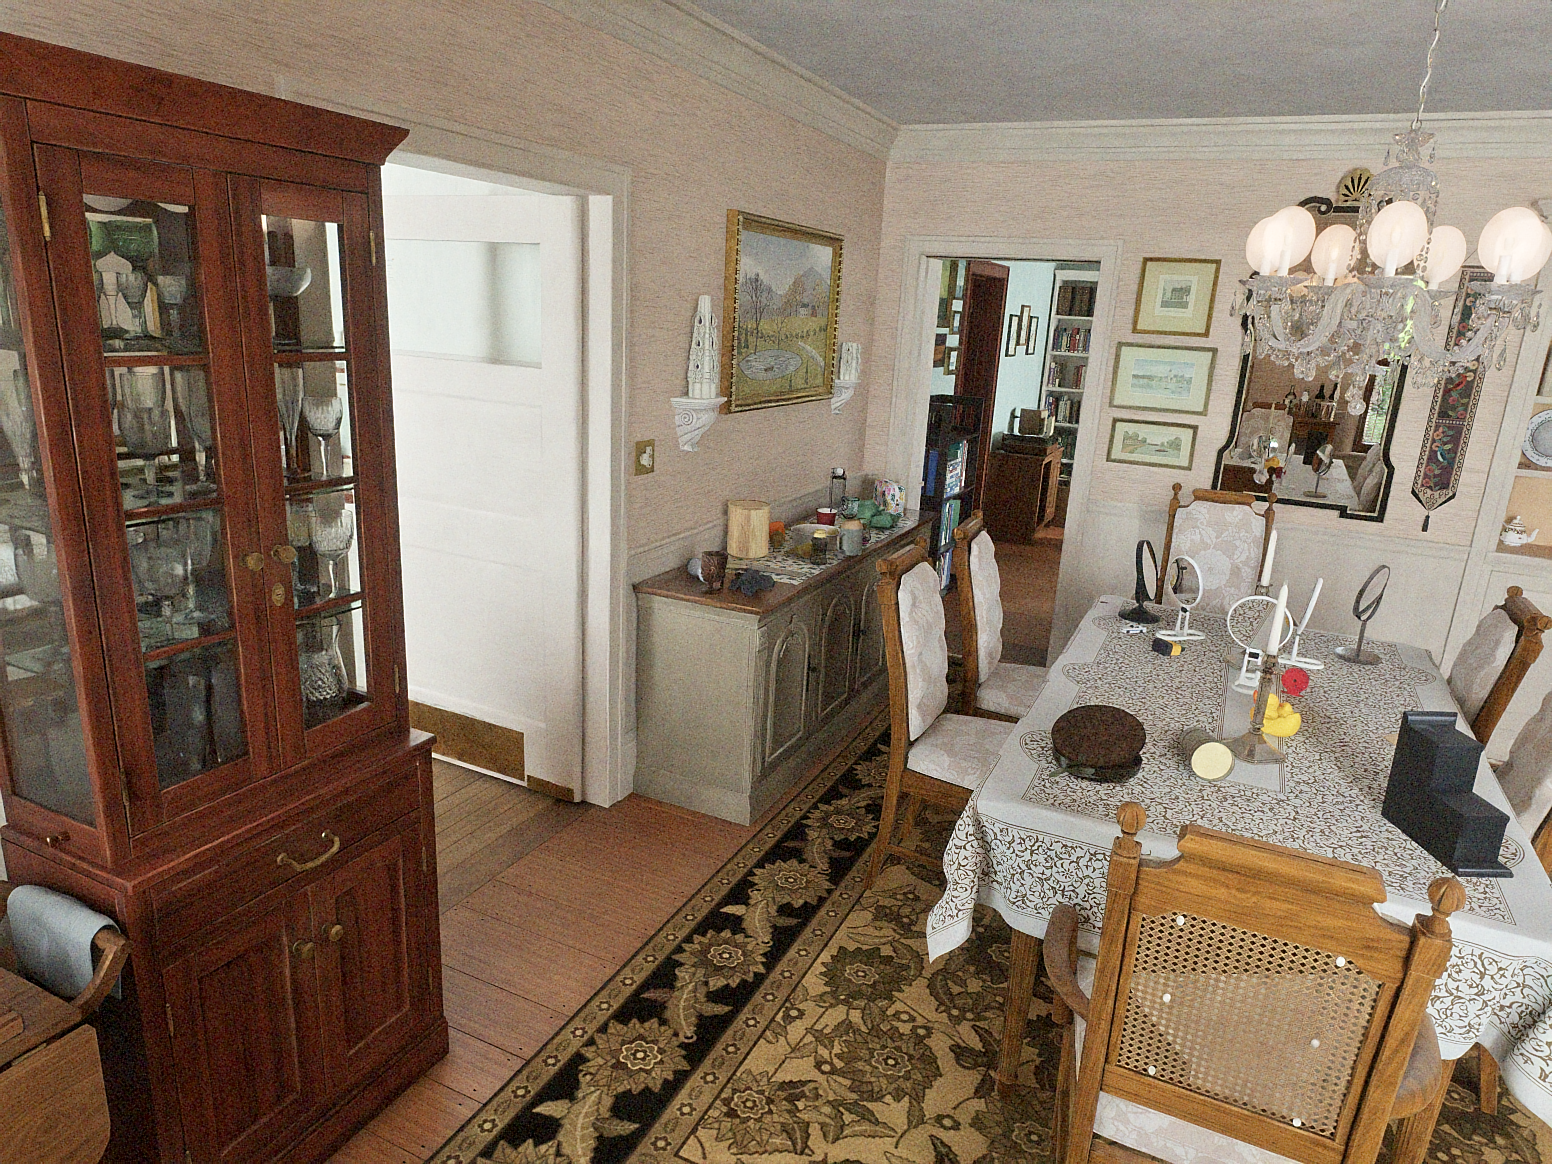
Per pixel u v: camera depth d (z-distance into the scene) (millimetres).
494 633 3405
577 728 3337
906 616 2782
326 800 1840
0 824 1667
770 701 3358
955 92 3905
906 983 2588
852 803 3518
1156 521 4628
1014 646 5338
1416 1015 1257
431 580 3483
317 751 1859
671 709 3389
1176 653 2934
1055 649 4965
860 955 2690
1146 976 1436
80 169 1334
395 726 2030
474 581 3393
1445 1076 1793
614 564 3201
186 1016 1645
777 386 4072
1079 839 1924
